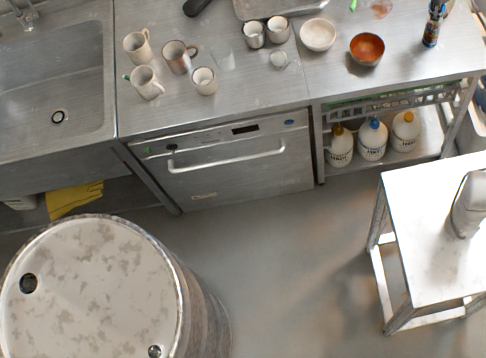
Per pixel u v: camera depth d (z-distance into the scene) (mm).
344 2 1815
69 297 1651
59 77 2254
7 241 2699
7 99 2265
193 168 1941
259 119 1783
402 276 2325
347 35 1766
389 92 1857
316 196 2518
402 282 2316
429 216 1533
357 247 2404
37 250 1725
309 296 2364
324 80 1720
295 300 2368
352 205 2475
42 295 1667
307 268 2409
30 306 1661
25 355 1606
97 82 2209
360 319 2292
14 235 2704
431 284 1465
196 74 1732
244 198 2463
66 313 1634
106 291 1639
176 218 2592
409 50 1711
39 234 1714
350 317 2302
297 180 2348
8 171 1887
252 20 1752
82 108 2177
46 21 2012
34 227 2490
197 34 1863
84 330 1606
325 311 2330
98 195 2471
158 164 1992
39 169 1910
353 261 2385
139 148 1855
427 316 2116
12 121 2218
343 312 2315
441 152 2360
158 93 1776
